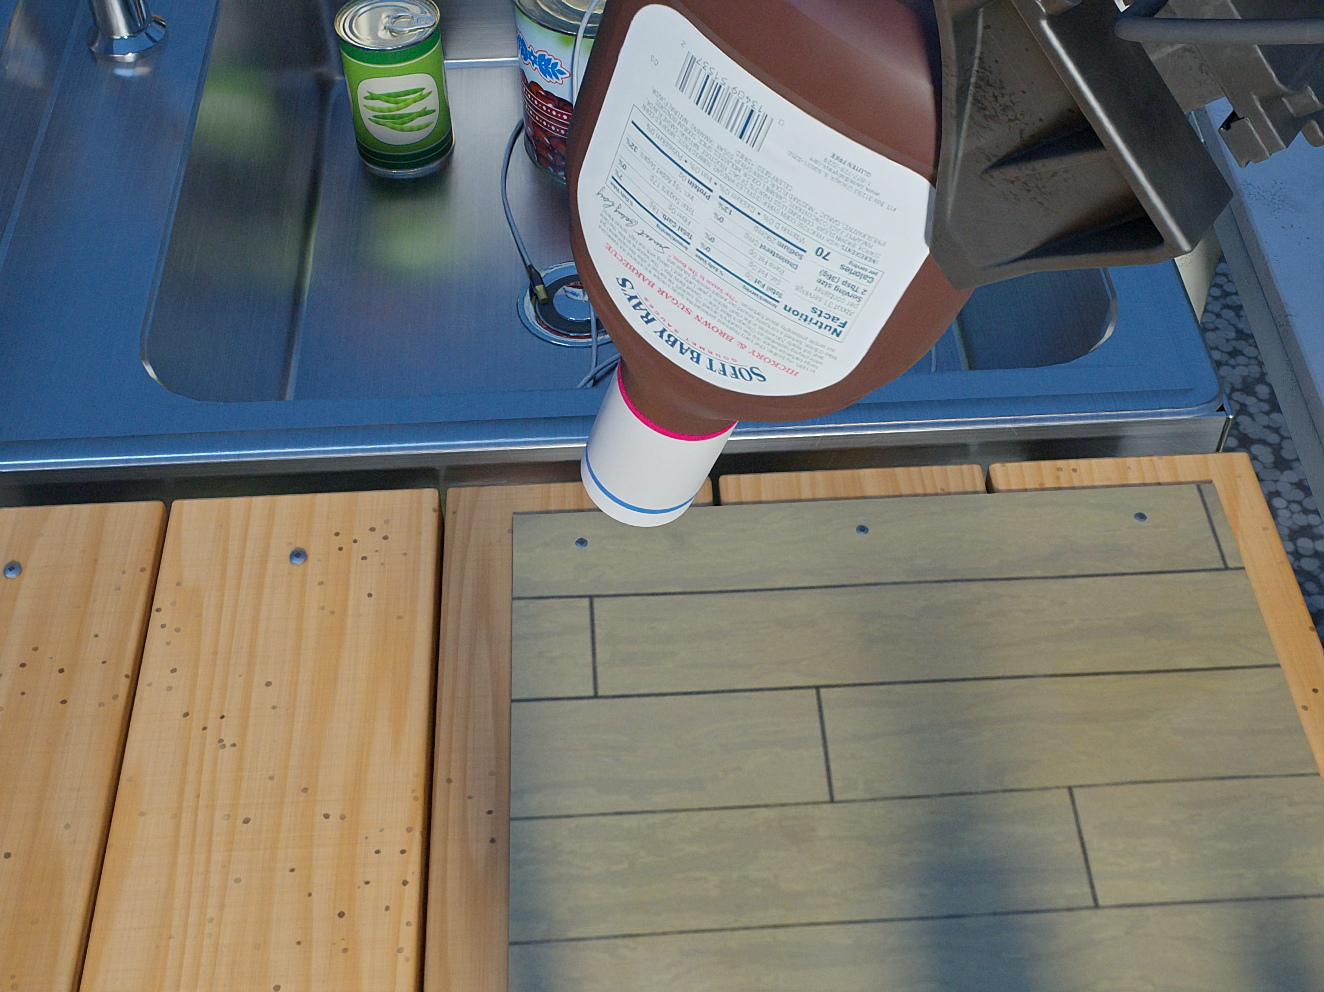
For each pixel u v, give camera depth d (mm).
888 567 742
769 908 632
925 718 689
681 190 418
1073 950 620
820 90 369
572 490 776
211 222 985
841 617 723
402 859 649
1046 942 622
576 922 629
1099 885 638
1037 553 746
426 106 1258
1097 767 672
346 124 1335
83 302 861
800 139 385
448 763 678
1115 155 314
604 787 668
